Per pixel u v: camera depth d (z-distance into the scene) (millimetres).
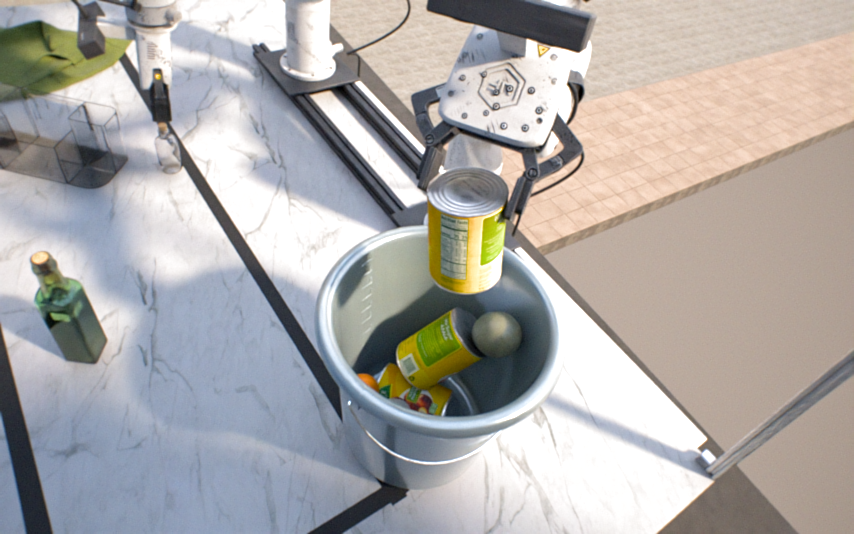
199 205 1078
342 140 1224
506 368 792
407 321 855
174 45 1411
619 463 865
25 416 778
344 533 745
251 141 1220
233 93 1319
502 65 504
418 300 827
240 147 1202
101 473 746
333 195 1150
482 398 870
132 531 708
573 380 949
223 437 802
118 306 912
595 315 2074
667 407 946
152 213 1048
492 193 531
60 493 723
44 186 1052
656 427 915
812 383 684
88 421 787
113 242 993
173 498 741
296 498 764
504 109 503
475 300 804
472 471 823
